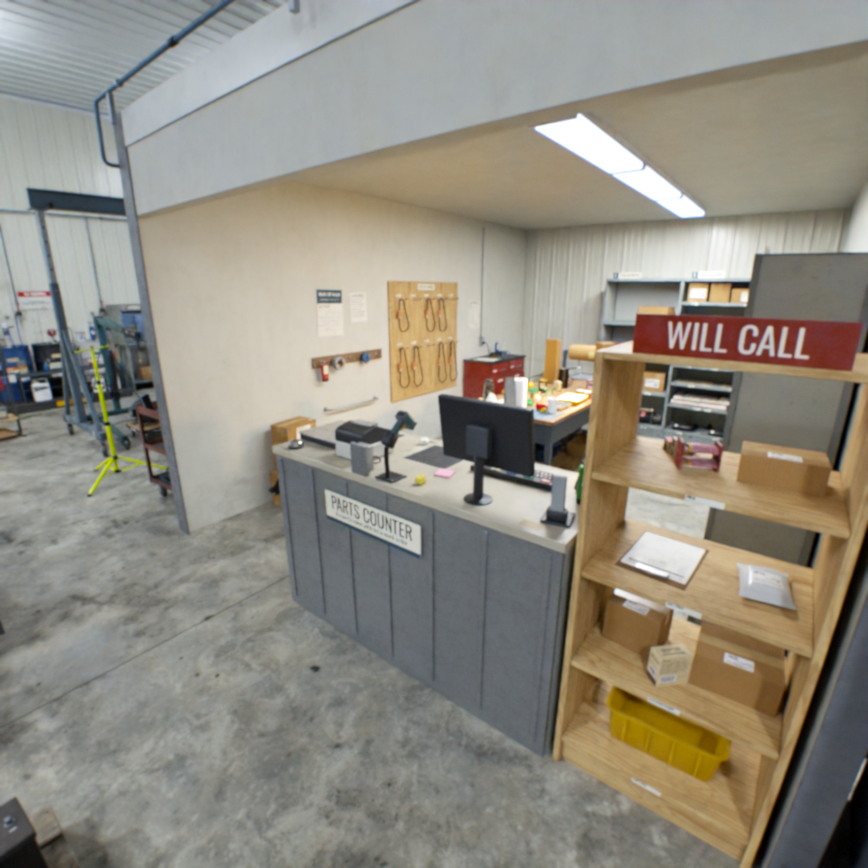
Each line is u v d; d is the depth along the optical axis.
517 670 1.836
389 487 2.032
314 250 4.092
